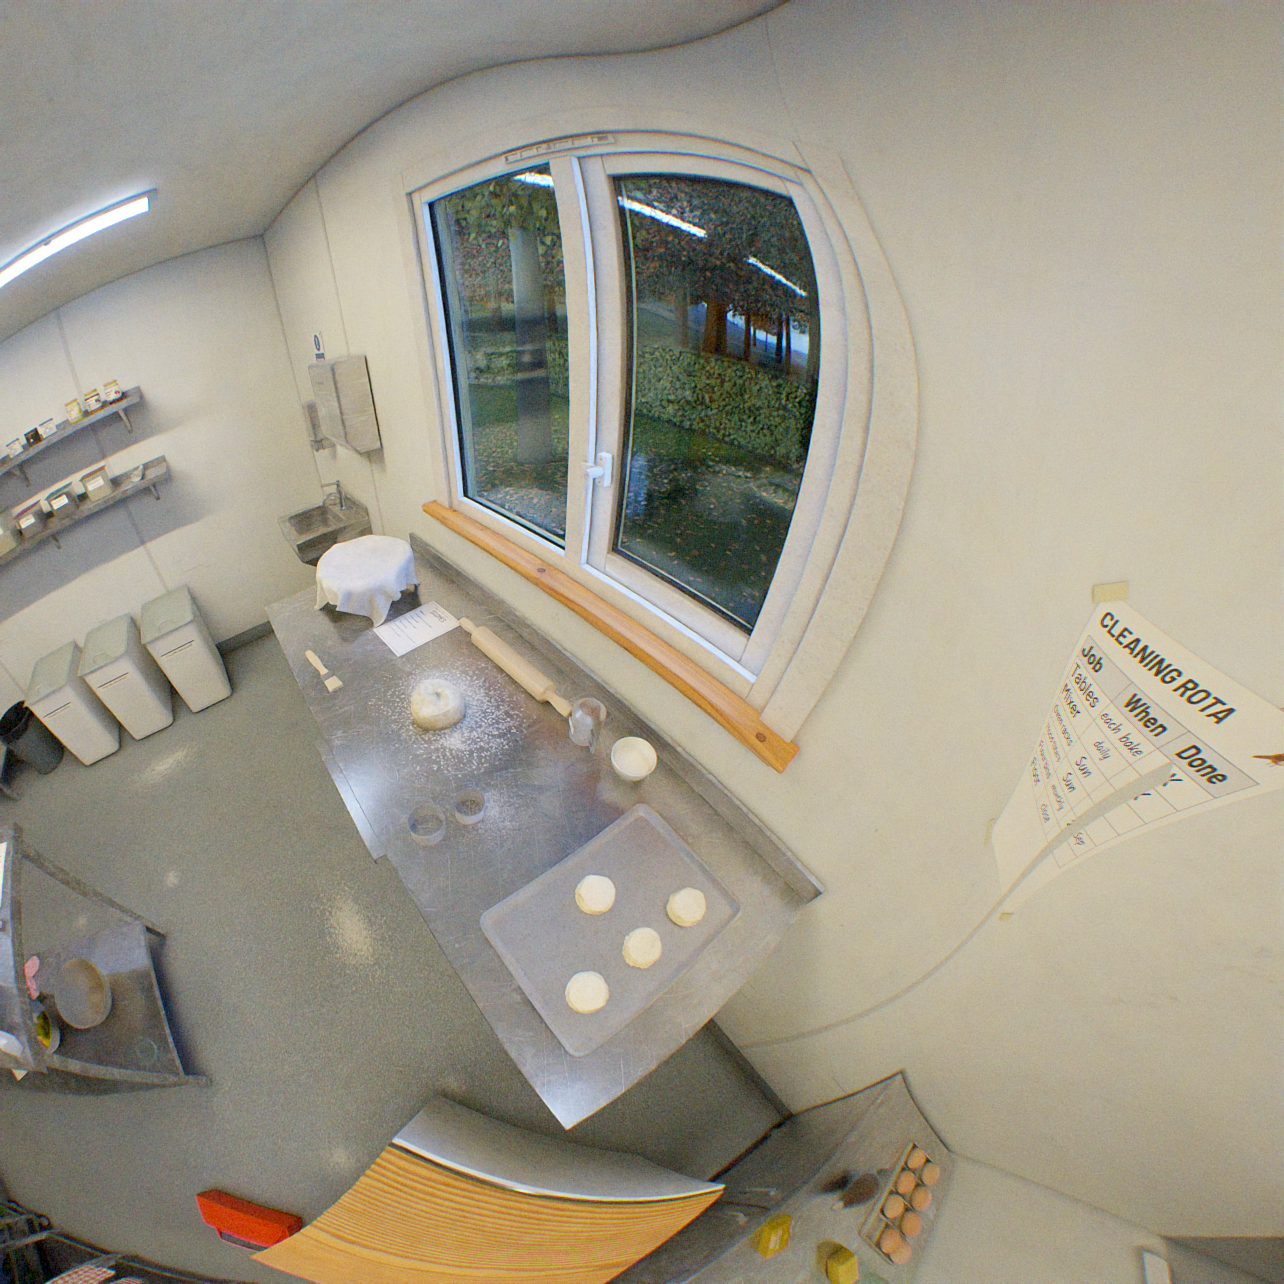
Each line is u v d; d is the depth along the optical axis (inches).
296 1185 28.60
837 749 18.17
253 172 27.91
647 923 24.42
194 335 65.63
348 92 12.14
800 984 22.64
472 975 24.25
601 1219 9.29
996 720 6.14
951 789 9.91
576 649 39.84
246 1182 27.78
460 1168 17.03
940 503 8.09
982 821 6.38
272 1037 46.89
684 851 27.21
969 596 7.73
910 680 12.62
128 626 85.72
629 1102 33.91
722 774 28.09
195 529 89.46
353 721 41.56
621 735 35.93
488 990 23.37
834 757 18.48
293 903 62.31
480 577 50.85
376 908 60.62
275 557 103.28
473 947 25.62
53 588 78.36
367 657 47.90
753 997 29.17
